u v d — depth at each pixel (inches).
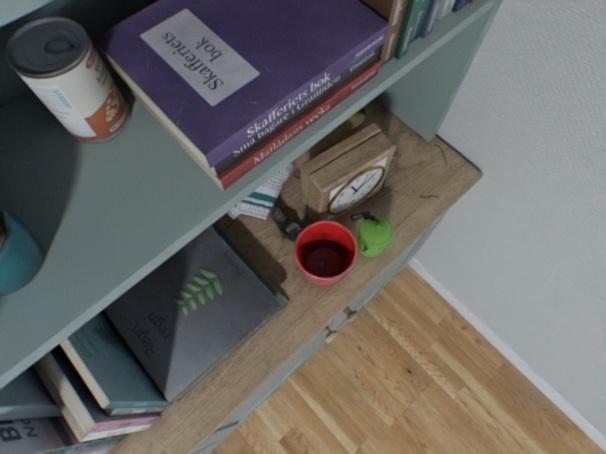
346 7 17.97
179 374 26.40
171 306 28.12
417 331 54.89
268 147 17.95
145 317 27.82
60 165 18.43
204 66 16.64
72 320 15.74
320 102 18.67
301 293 30.55
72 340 19.98
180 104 15.89
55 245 16.94
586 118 25.02
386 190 33.89
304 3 18.07
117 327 27.56
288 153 18.66
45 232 17.17
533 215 33.81
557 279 36.60
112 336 26.34
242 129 15.49
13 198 17.79
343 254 30.65
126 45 17.10
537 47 24.53
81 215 17.47
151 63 16.71
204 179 18.14
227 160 16.83
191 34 17.34
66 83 15.53
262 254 31.73
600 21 21.20
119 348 25.77
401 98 34.72
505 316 47.82
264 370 28.44
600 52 22.11
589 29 21.81
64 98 16.09
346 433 50.12
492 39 26.45
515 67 26.48
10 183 18.08
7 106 19.71
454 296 54.34
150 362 26.69
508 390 52.00
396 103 35.67
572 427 50.37
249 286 28.66
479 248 43.02
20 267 15.05
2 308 15.93
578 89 24.26
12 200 17.75
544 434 50.06
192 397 27.76
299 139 18.96
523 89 27.05
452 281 52.51
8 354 15.26
